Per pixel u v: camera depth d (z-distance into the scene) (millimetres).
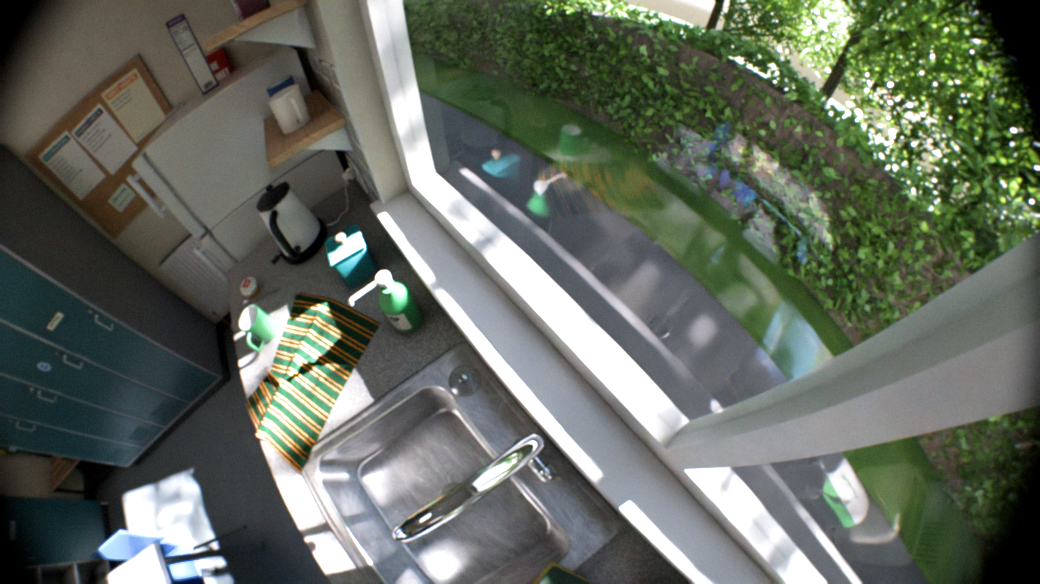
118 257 738
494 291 573
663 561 408
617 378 436
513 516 618
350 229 699
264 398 590
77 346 481
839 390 121
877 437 86
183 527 886
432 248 627
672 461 375
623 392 424
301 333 684
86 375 549
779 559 241
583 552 438
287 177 802
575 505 491
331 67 402
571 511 485
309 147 543
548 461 491
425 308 718
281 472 502
